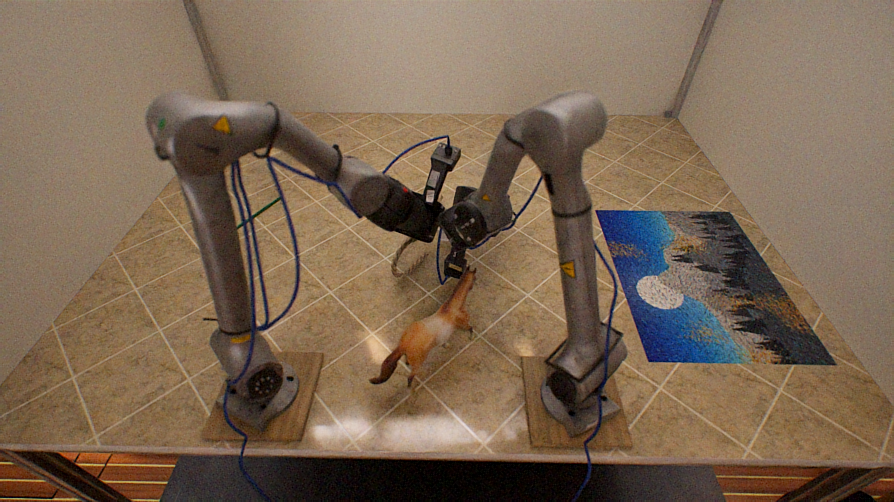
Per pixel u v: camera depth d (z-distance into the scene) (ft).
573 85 4.551
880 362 2.431
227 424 2.251
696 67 4.335
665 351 2.603
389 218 2.180
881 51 2.450
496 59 4.384
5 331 2.470
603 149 4.253
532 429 2.231
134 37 3.423
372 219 2.148
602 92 4.596
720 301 2.879
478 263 3.136
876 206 2.467
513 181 3.867
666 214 3.530
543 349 2.617
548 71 4.456
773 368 2.523
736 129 3.712
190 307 2.848
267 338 2.674
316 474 3.886
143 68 3.526
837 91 2.730
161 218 3.501
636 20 4.112
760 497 4.436
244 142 1.468
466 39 4.259
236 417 2.277
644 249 3.236
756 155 3.460
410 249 3.241
